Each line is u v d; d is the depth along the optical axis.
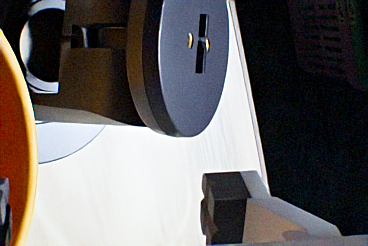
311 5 1.911
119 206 0.392
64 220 0.366
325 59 1.832
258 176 0.167
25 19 0.308
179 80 0.247
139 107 0.244
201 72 0.261
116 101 0.256
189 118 0.260
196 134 0.269
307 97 1.993
